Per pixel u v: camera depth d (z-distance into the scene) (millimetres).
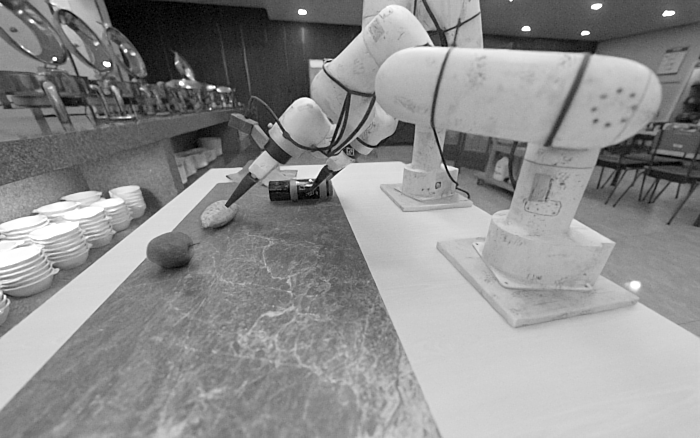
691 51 5368
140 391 251
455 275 424
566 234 361
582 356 291
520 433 222
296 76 5901
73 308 350
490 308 357
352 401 244
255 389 253
